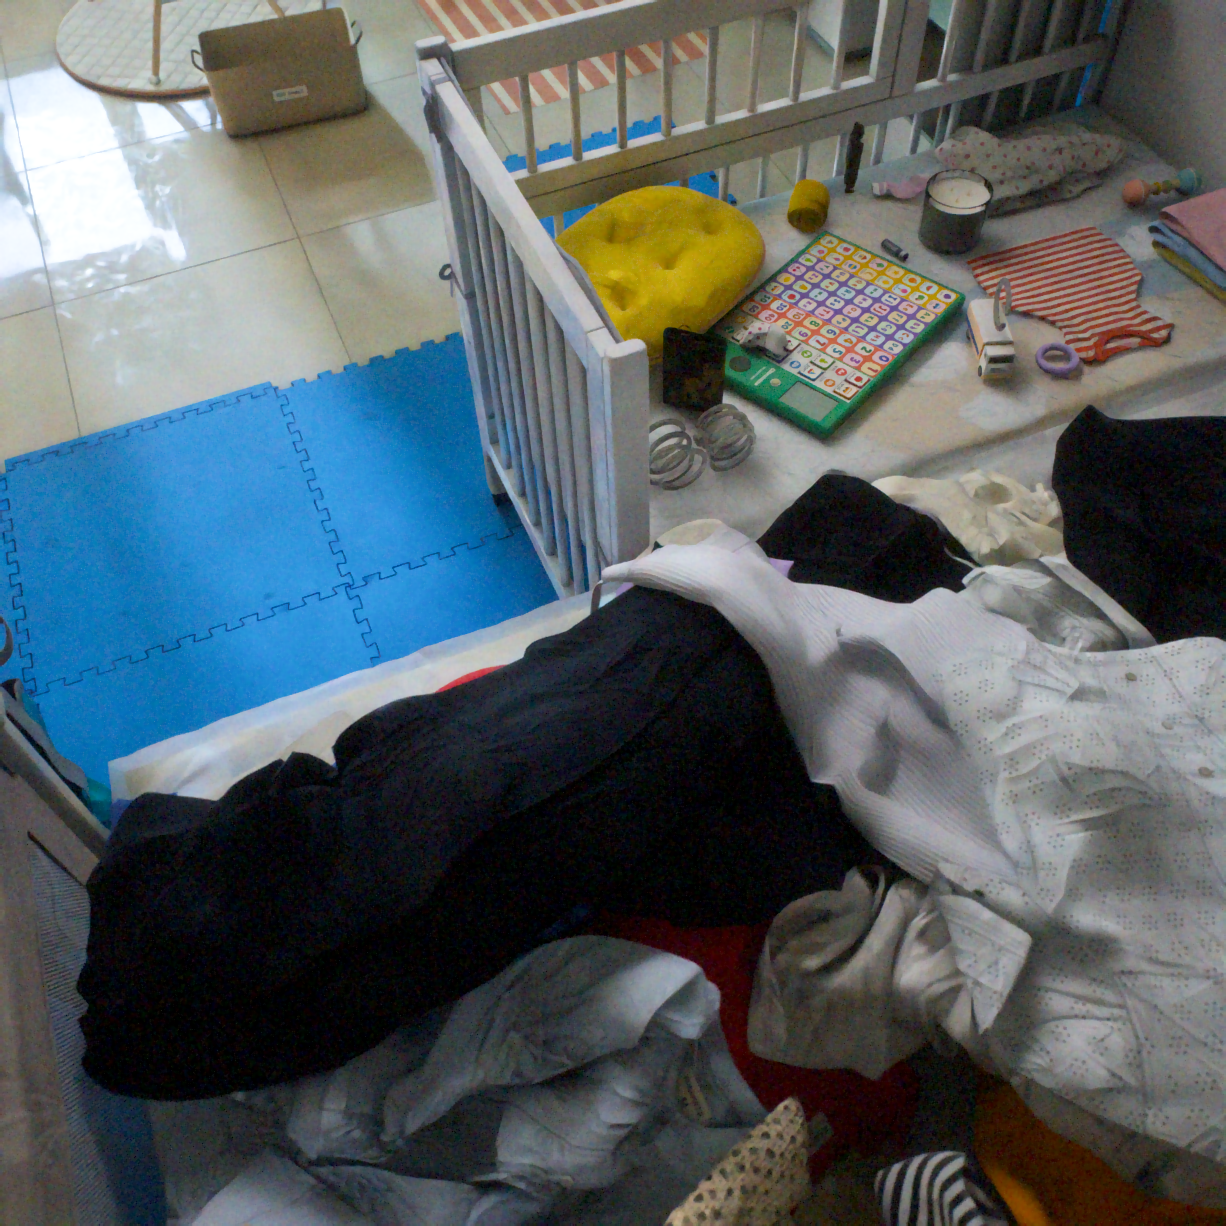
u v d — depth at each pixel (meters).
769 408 1.673
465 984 0.933
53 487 2.424
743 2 1.710
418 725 1.055
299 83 3.094
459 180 1.622
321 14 3.190
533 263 1.365
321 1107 0.983
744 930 0.992
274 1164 0.987
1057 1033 0.872
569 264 1.329
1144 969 0.879
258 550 2.303
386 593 2.229
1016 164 1.919
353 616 2.200
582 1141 0.891
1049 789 0.955
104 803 1.757
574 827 0.926
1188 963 0.893
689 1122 0.910
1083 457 1.513
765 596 1.078
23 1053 0.889
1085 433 1.527
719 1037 0.952
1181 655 1.105
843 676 1.089
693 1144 0.901
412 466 2.420
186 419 2.526
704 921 0.957
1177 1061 0.848
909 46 1.881
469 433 2.469
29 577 2.285
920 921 0.969
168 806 1.143
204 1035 1.005
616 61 1.711
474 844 0.929
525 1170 0.898
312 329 2.698
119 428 2.518
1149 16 1.949
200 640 2.183
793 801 1.021
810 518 1.381
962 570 1.285
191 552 2.307
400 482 2.395
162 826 1.115
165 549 2.314
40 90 3.349
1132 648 1.187
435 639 2.162
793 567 1.367
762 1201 0.880
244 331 2.703
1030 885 0.919
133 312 2.758
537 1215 0.907
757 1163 0.886
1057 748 0.960
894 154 2.223
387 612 2.202
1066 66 2.043
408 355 2.619
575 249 1.736
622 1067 0.917
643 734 0.975
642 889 0.943
